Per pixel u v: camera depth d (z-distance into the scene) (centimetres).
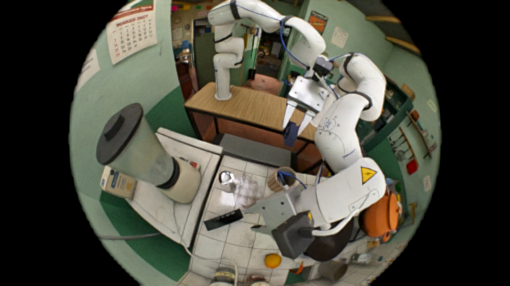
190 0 88.2
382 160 95.6
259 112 67.0
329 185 12.3
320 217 10.7
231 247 26.0
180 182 26.3
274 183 36.3
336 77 152.7
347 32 75.8
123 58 13.6
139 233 16.4
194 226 27.8
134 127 9.5
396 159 65.3
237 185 42.4
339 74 145.4
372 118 15.0
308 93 24.7
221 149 50.5
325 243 21.0
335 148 12.5
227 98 70.2
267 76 339.8
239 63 51.9
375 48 64.1
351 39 82.1
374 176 7.2
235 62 51.0
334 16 63.3
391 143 81.1
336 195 10.4
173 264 12.9
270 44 609.2
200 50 132.6
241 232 30.6
